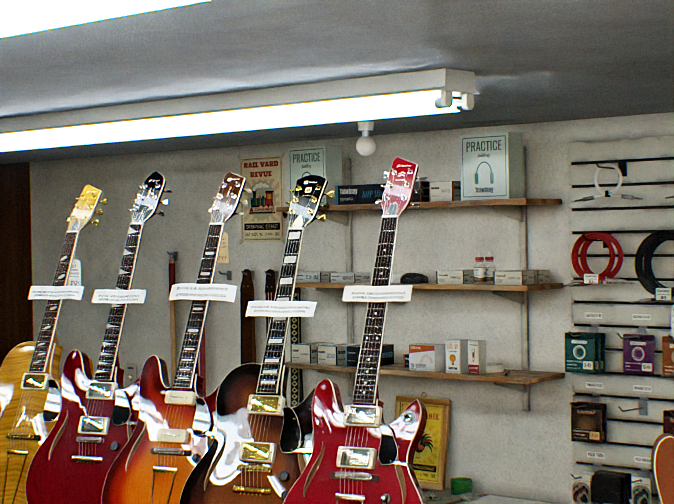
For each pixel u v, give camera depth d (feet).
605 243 14.316
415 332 16.426
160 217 19.332
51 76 10.031
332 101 10.649
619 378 14.579
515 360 15.507
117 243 19.947
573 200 14.900
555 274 15.142
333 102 10.733
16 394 13.082
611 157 14.587
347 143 17.059
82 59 9.102
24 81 10.320
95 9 5.569
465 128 15.889
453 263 16.040
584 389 14.859
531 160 15.314
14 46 8.426
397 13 7.418
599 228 14.699
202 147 18.509
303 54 9.051
